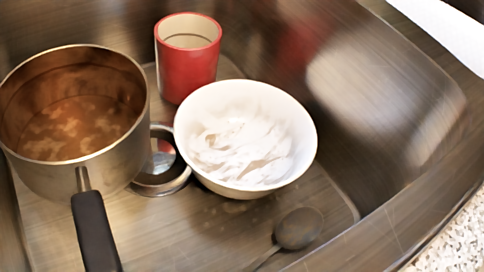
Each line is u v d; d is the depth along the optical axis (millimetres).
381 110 325
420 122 285
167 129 454
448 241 151
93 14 450
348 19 334
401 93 298
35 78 426
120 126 447
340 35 349
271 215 377
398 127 310
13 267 264
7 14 389
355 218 375
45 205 366
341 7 337
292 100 415
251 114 449
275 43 450
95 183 347
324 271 141
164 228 361
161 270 327
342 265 143
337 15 345
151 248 343
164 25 464
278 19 432
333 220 374
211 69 454
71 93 473
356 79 345
